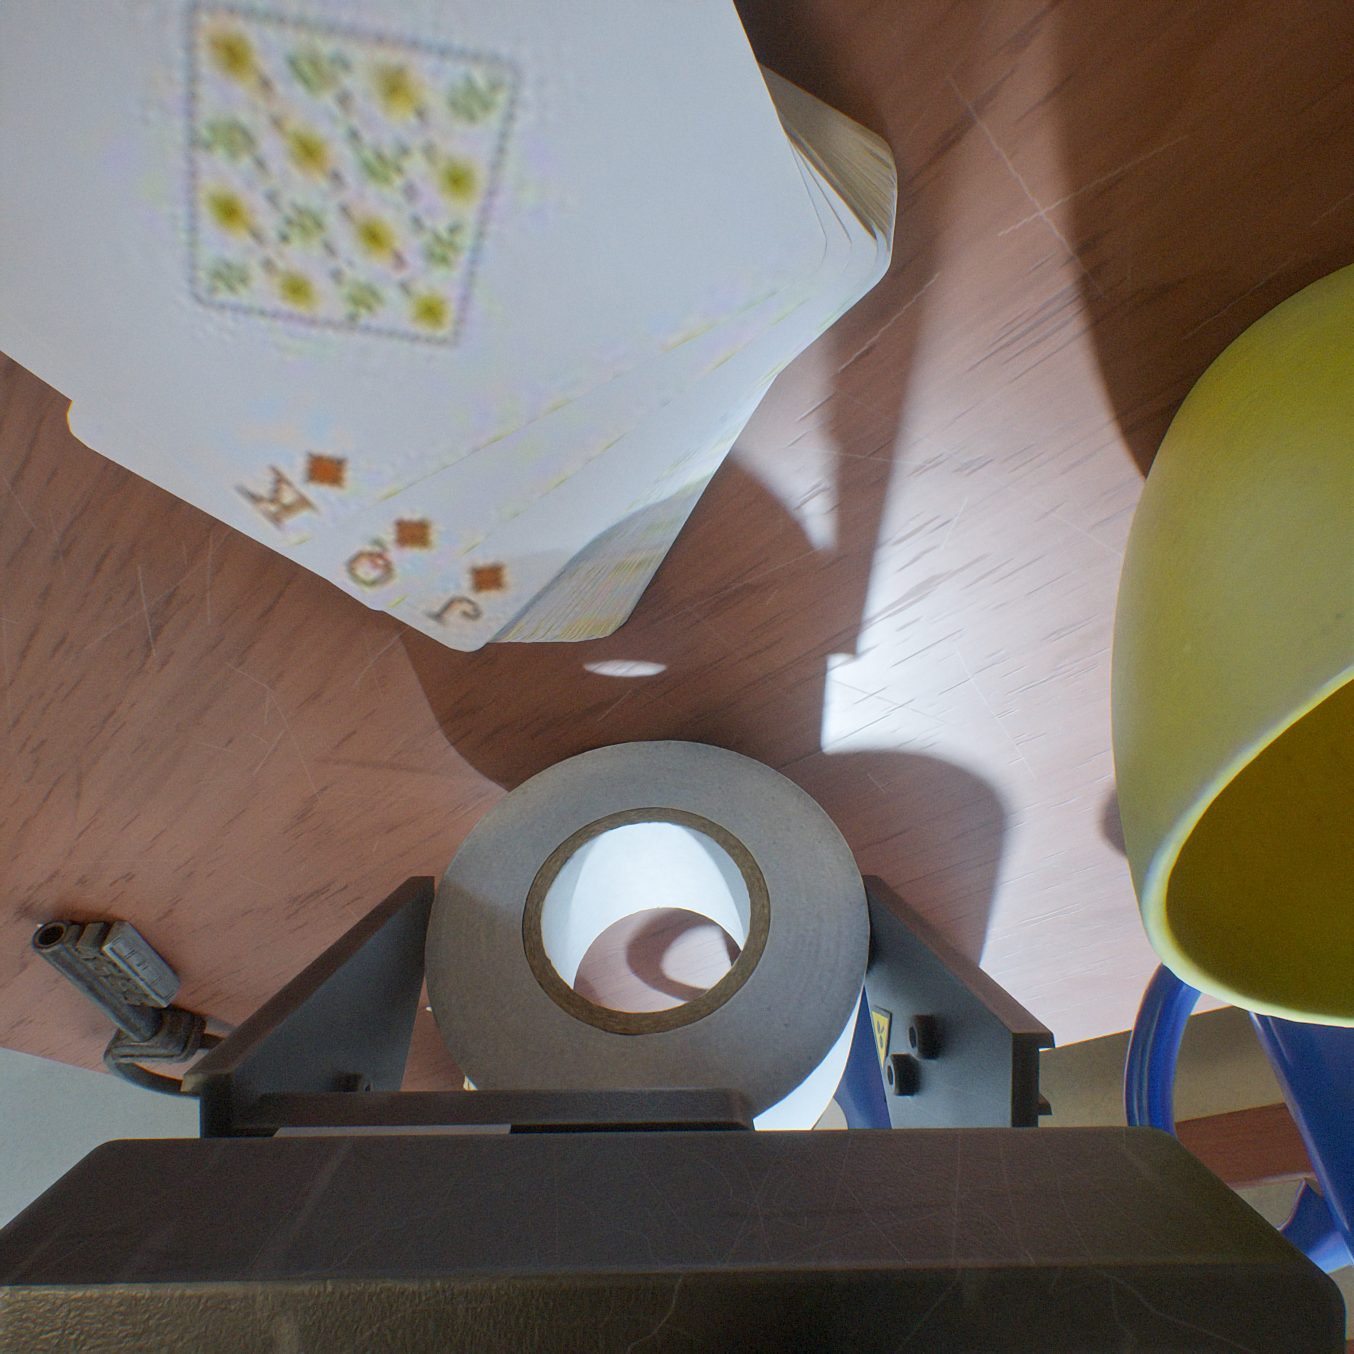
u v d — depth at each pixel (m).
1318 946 0.119
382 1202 0.067
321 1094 0.090
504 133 0.086
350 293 0.098
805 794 0.172
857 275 0.096
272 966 0.274
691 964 0.267
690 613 0.157
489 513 0.121
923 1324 0.060
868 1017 0.235
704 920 0.246
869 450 0.131
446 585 0.132
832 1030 0.140
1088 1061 0.909
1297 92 0.096
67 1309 0.058
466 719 0.181
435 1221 0.064
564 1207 0.066
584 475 0.117
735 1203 0.067
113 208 0.092
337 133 0.086
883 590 0.152
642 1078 0.137
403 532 0.124
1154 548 0.098
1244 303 0.114
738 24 0.079
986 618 0.157
